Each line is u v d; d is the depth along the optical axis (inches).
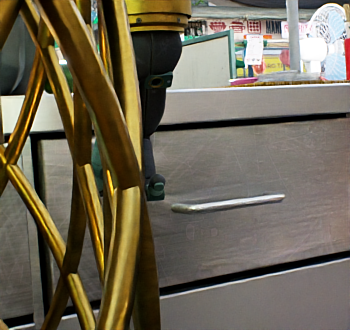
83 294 16.04
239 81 58.81
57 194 27.40
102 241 13.72
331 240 34.54
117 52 9.22
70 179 27.66
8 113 25.82
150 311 9.63
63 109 14.78
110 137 7.95
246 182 31.92
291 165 33.21
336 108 33.83
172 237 30.02
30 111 16.00
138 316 9.80
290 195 33.21
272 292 32.76
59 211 27.45
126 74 9.07
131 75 9.06
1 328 6.82
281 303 33.04
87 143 14.04
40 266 27.78
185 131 30.26
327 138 34.31
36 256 27.67
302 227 33.61
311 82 33.71
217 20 292.27
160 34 20.70
